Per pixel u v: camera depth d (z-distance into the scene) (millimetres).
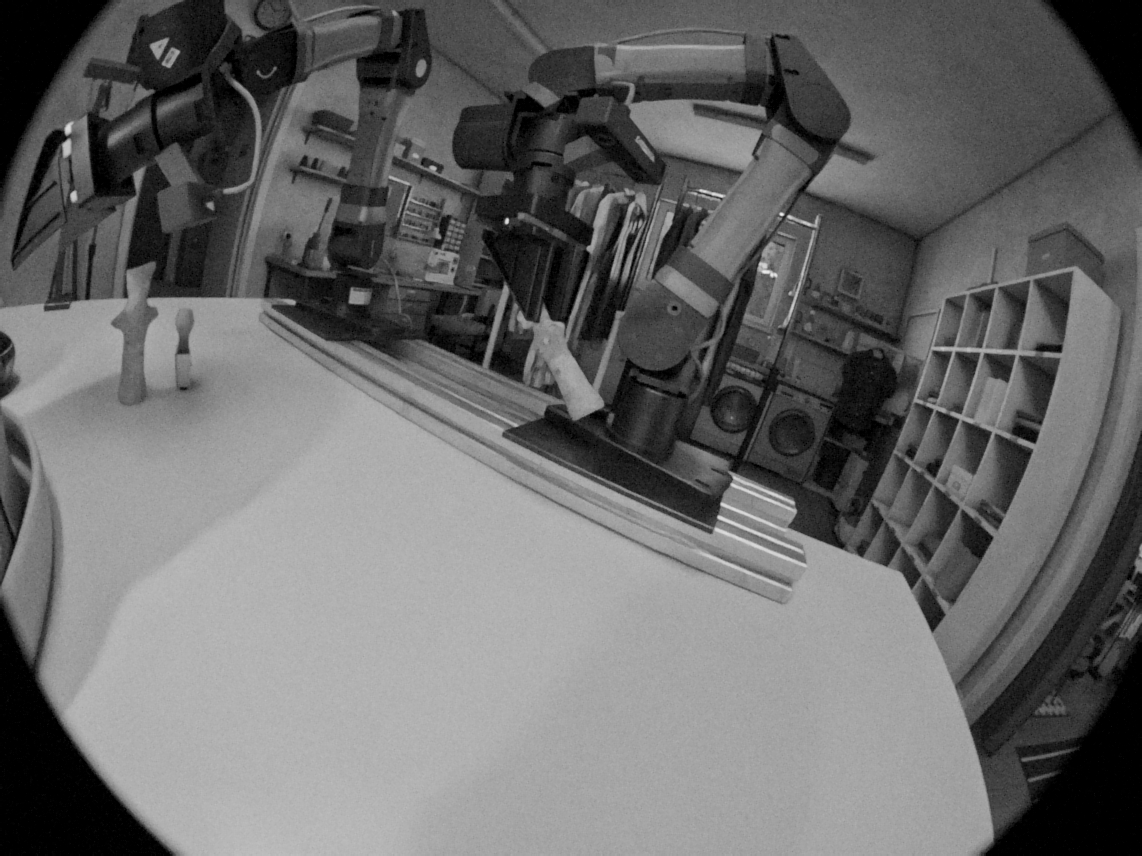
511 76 3047
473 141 344
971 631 880
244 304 620
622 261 1556
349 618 162
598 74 307
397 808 81
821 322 3782
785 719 160
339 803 73
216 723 73
